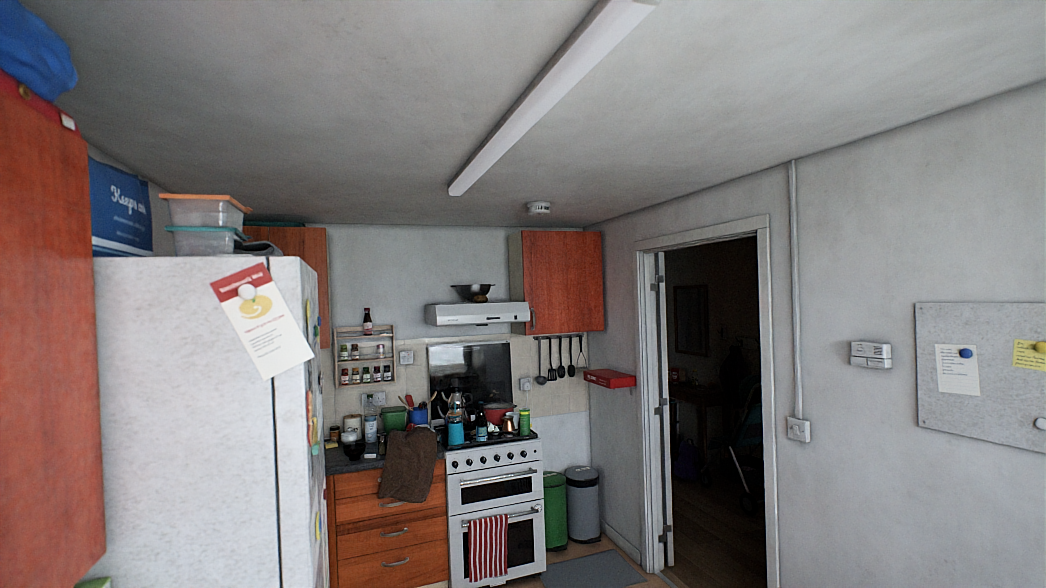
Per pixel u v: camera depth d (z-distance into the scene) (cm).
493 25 90.8
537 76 111.7
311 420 99.4
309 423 99.2
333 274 311.1
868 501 172.0
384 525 266.0
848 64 112.0
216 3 81.4
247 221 267.4
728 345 462.9
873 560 171.1
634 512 317.9
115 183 95.8
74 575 74.1
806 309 192.5
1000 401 134.9
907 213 156.5
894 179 159.8
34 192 68.2
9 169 63.3
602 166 194.2
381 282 321.2
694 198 251.9
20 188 65.3
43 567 66.9
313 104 124.0
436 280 333.7
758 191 212.7
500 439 289.5
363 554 262.2
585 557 323.8
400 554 268.9
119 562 85.5
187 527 89.0
